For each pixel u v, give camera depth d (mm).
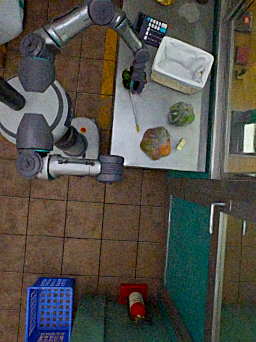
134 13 1141
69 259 1923
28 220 1906
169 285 1727
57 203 1929
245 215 819
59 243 1920
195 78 1103
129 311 1666
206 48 1166
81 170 720
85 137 1696
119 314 1757
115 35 2014
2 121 719
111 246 1954
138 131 1114
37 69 710
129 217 1974
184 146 1140
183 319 1377
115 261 1953
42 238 1910
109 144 1980
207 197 1155
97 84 1988
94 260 1939
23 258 1892
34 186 1918
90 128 1708
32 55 717
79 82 1976
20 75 717
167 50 1044
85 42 1991
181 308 1427
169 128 1137
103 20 750
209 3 1175
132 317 1645
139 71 956
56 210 1927
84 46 1989
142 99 1130
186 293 1364
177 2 1161
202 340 1102
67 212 1934
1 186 1896
